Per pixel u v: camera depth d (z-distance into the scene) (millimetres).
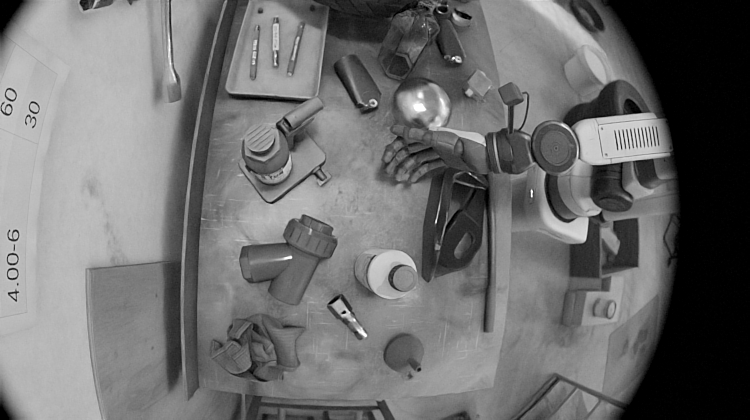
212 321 556
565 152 317
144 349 415
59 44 196
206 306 557
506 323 1428
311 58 596
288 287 504
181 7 444
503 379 1403
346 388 551
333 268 568
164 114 475
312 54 596
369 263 440
